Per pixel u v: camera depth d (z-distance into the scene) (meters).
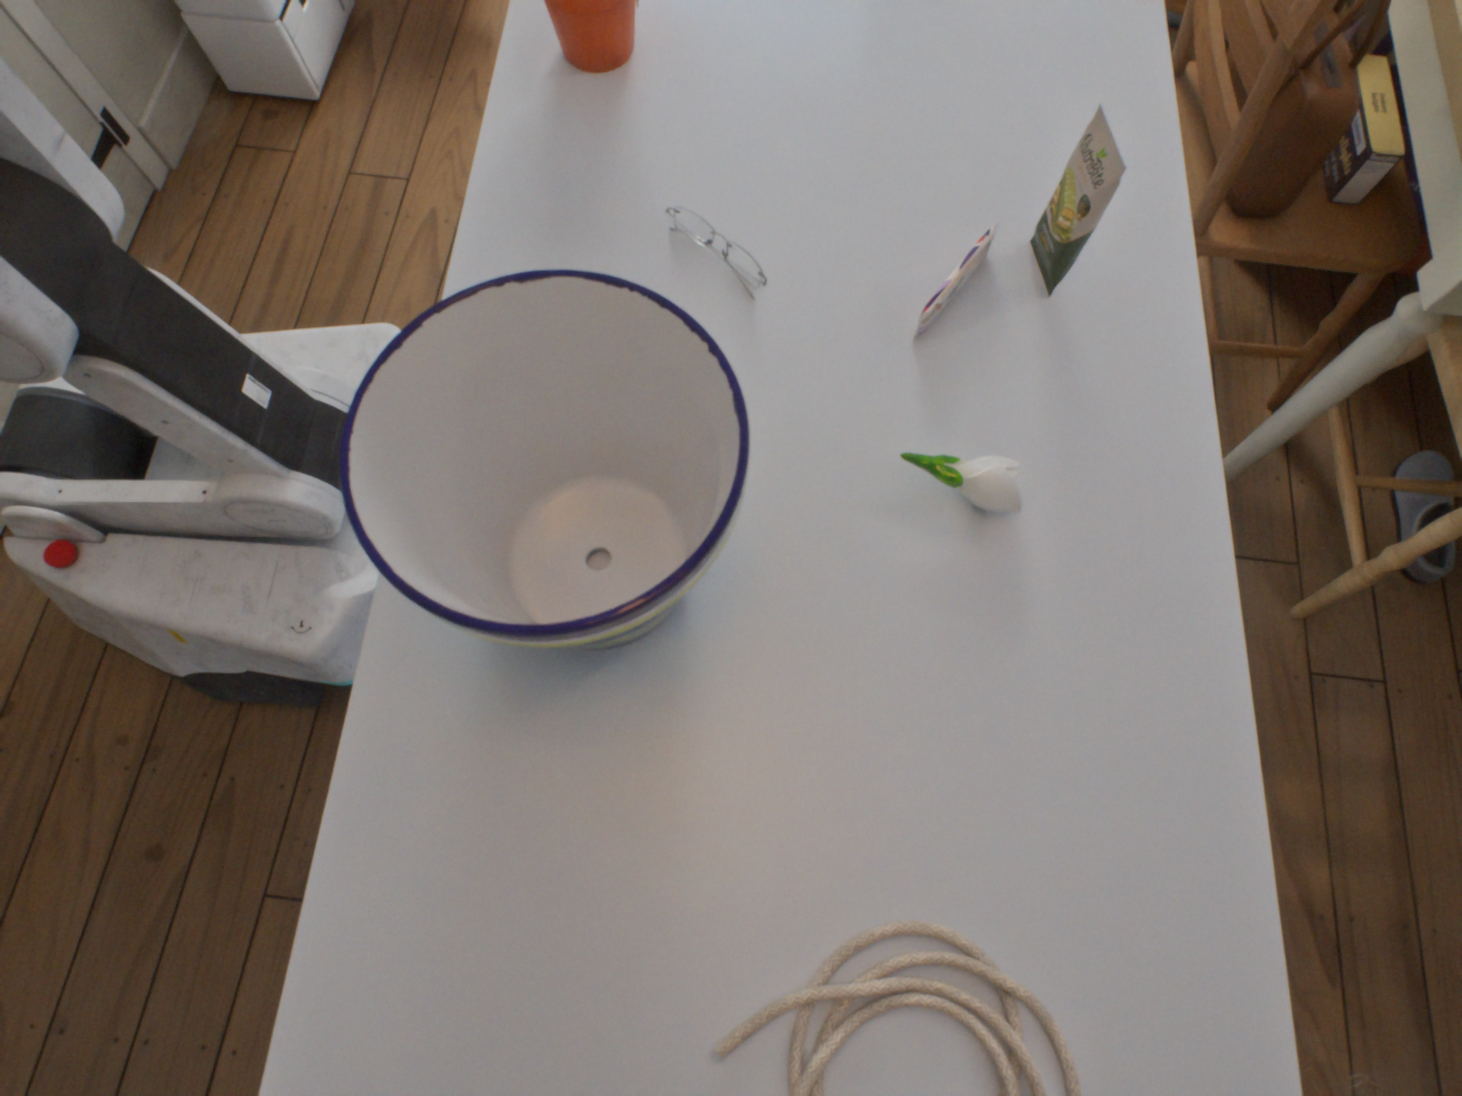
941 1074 0.699
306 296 1.831
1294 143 1.241
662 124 1.032
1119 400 0.914
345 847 0.750
